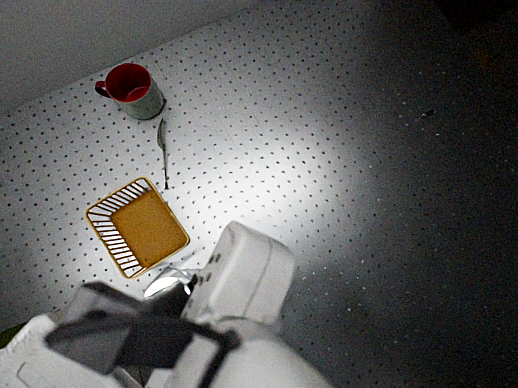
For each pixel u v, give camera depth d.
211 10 0.706
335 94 0.716
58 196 0.675
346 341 0.631
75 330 0.137
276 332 0.611
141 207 0.669
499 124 0.707
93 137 0.697
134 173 0.684
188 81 0.719
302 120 0.706
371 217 0.671
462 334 0.636
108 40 0.651
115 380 0.307
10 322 0.633
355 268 0.654
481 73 0.727
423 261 0.657
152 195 0.673
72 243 0.659
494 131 0.704
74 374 0.303
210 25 0.743
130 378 0.332
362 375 0.621
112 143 0.695
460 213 0.674
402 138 0.707
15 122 0.702
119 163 0.688
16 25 0.530
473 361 0.626
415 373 0.622
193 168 0.687
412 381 0.619
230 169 0.687
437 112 0.711
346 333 0.633
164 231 0.661
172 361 0.197
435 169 0.689
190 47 0.733
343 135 0.701
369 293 0.646
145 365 0.188
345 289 0.647
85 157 0.689
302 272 0.652
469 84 0.722
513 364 0.625
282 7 0.752
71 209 0.671
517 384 0.619
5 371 0.298
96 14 0.581
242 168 0.699
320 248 0.660
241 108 0.709
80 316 0.165
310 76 0.723
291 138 0.699
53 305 0.639
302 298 0.644
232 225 0.264
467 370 0.623
